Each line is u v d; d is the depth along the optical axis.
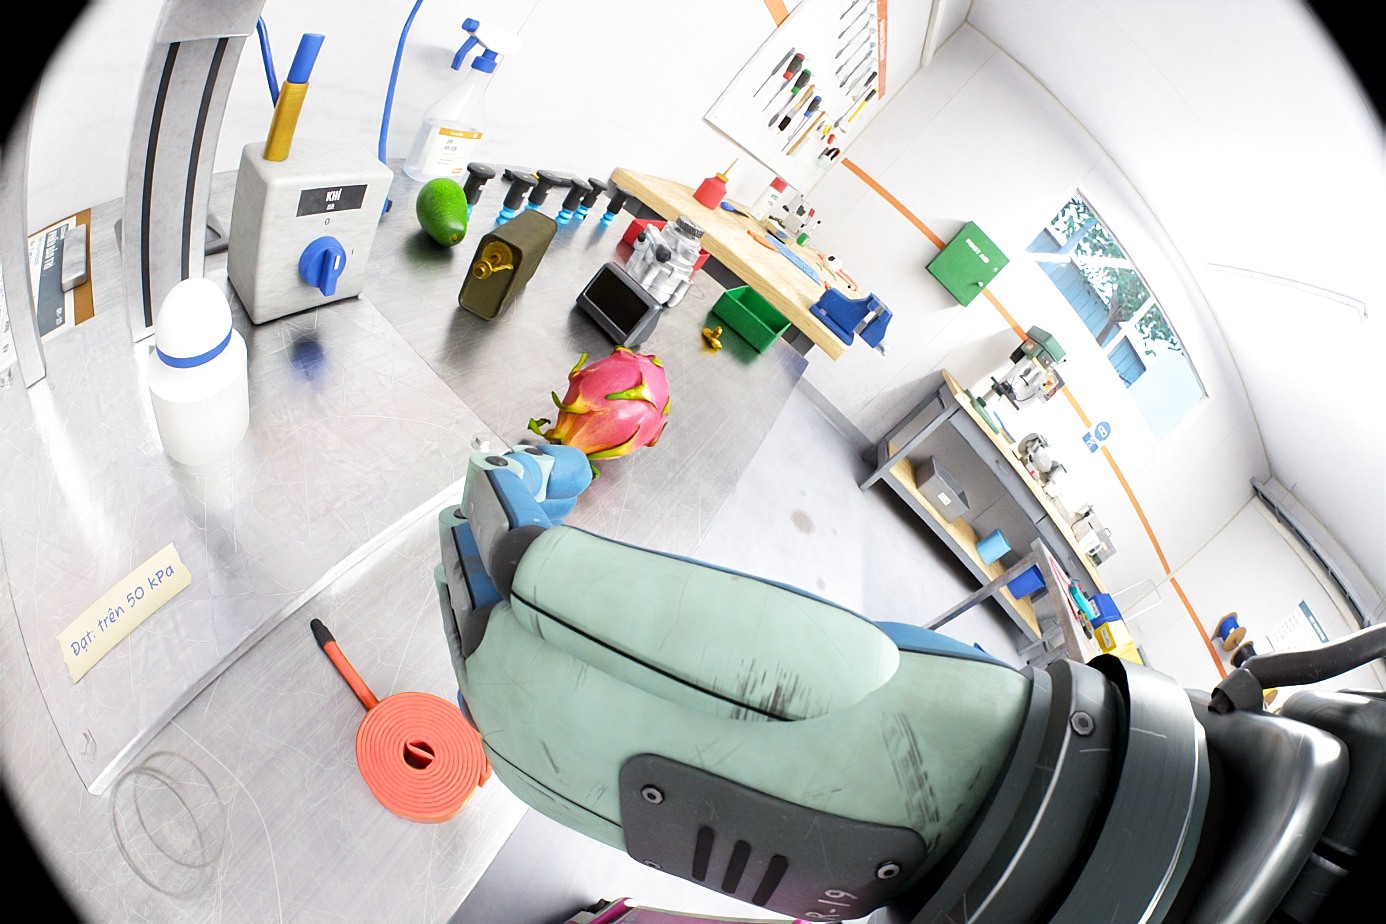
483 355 0.343
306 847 0.093
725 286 1.070
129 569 0.088
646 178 1.044
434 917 0.105
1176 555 2.609
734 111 1.105
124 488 0.099
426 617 0.198
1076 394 2.601
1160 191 1.539
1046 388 2.625
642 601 0.055
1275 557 1.569
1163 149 1.213
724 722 0.051
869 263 2.824
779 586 0.059
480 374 0.328
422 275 0.355
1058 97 1.739
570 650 0.057
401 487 0.219
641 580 0.057
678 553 0.336
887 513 2.991
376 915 0.091
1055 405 2.701
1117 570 2.920
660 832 0.051
